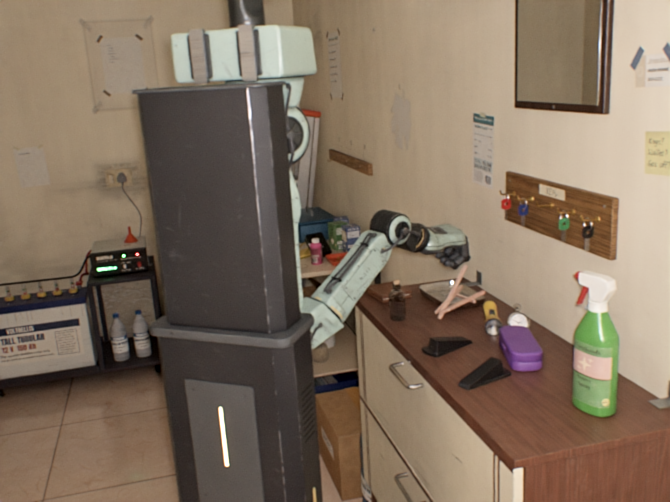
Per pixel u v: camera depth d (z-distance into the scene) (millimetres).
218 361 1117
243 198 1039
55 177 3756
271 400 1099
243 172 1027
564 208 1474
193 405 1158
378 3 2490
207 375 1133
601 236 1362
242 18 1140
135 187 3877
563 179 1493
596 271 1418
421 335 1610
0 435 3155
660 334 1254
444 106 2045
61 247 3850
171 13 3713
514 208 1683
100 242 3759
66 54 3628
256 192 1028
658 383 1276
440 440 1412
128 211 3898
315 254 2813
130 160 3836
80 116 3716
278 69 1078
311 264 2839
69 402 3441
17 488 2730
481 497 1244
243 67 1091
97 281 3501
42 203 3770
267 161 1024
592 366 1184
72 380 3695
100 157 3791
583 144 1408
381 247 1438
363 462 2073
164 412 3278
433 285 1916
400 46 2332
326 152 3513
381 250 1437
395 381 1661
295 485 1144
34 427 3210
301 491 1151
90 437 3088
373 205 2848
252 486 1158
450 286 1928
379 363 1775
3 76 3576
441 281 1997
